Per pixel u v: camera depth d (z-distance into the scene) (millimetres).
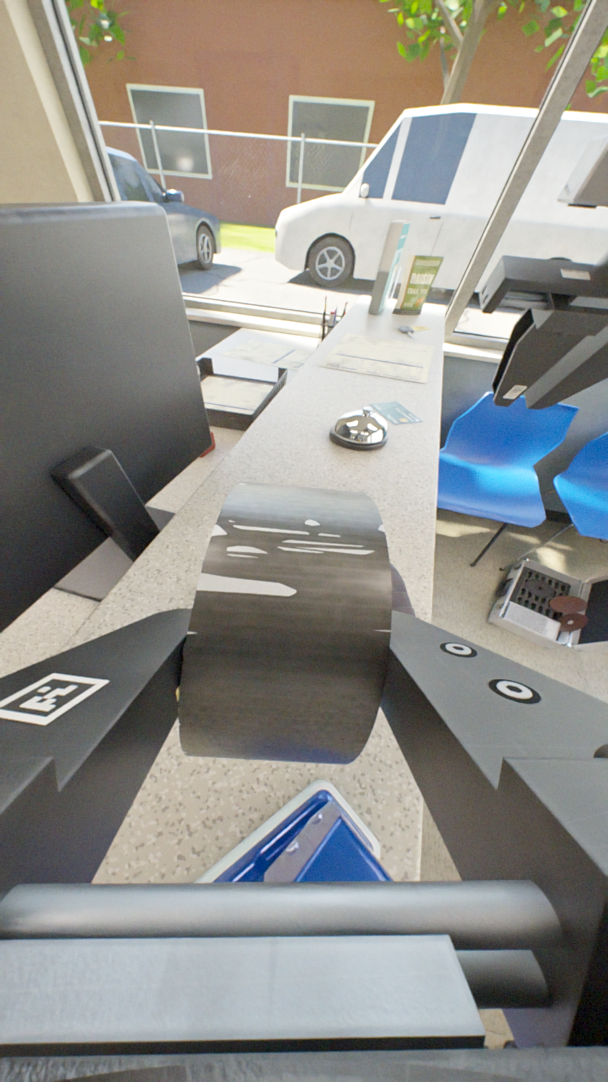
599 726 52
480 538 1722
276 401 535
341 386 590
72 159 980
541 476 1591
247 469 407
